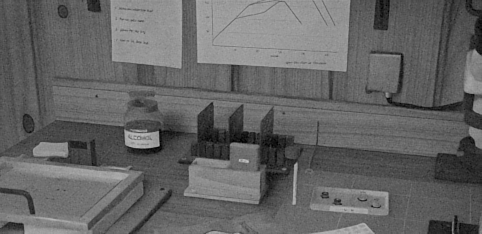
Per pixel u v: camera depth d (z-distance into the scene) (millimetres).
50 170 1270
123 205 1178
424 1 1391
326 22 1447
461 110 1457
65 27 1577
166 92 1560
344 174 1380
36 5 1576
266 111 1526
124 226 1141
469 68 992
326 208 1227
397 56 1419
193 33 1518
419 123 1464
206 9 1490
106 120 1618
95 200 1166
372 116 1480
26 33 1602
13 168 1280
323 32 1456
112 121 1616
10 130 1708
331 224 1185
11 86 1662
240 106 1455
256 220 1155
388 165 1436
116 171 1247
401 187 1329
